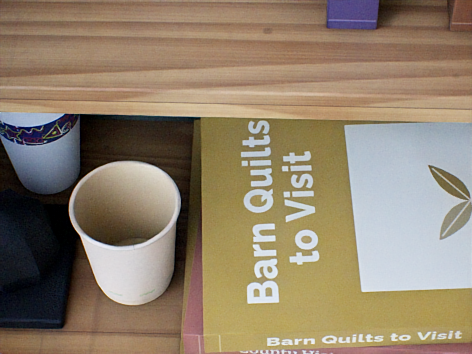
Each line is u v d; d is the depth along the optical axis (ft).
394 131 3.112
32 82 2.041
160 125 3.450
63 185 3.287
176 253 3.188
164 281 3.061
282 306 2.794
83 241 2.918
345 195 2.987
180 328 3.052
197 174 3.246
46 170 3.198
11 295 3.058
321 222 2.937
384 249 2.892
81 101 2.058
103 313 3.076
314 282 2.834
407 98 2.037
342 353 2.852
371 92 2.037
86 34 2.110
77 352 3.007
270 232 2.918
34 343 3.021
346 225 2.933
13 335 3.034
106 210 3.075
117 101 2.056
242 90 2.036
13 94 2.047
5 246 2.938
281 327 2.760
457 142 3.093
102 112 2.079
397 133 3.108
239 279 2.837
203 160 3.048
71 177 3.290
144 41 2.101
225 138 3.091
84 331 3.043
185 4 2.157
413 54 2.090
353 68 2.069
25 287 3.073
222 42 2.102
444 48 2.100
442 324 2.770
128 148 3.398
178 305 3.092
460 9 2.083
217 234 2.913
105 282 3.017
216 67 2.067
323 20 2.137
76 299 3.099
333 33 2.118
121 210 3.100
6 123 3.028
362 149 3.075
